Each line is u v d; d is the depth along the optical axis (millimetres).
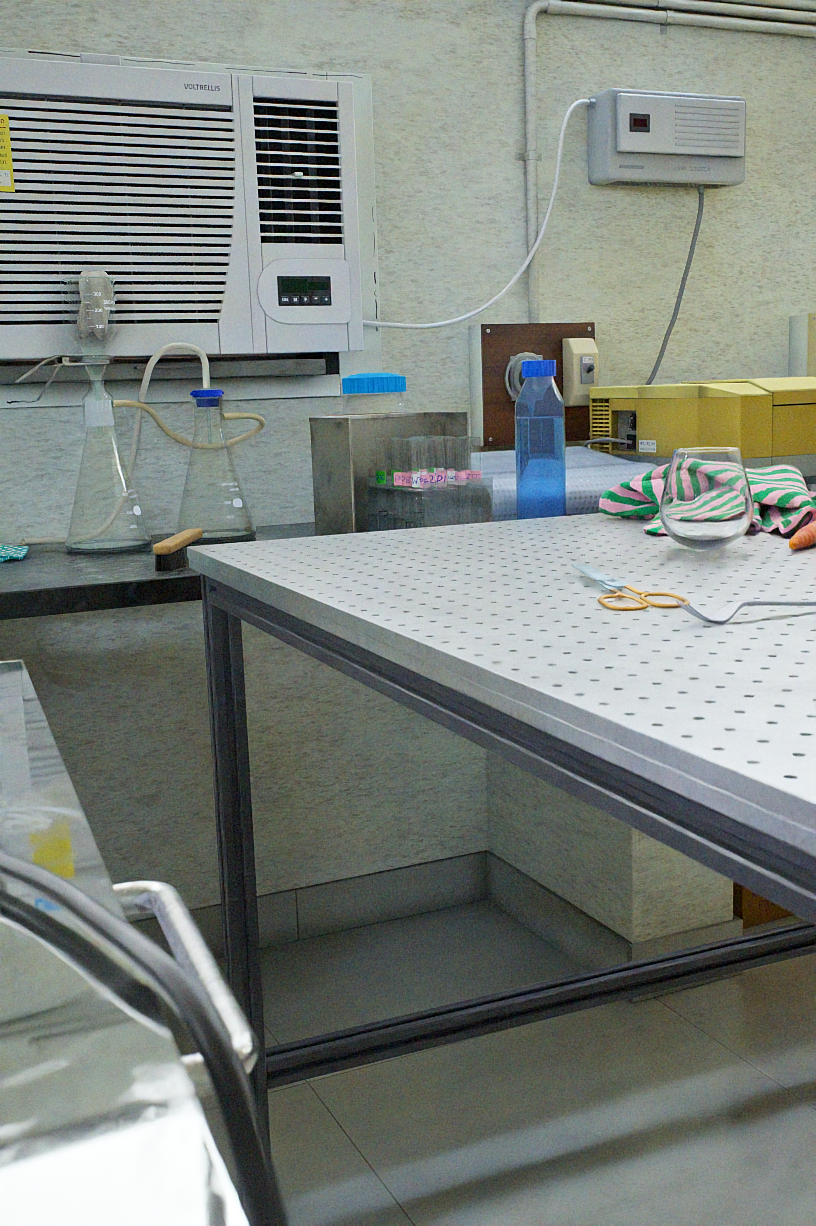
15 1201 301
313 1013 2161
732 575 1140
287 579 1210
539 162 2437
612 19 2458
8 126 1934
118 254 2043
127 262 2051
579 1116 1835
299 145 2188
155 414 2115
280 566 1300
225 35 2165
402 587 1138
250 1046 481
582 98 2456
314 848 2445
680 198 2577
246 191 2095
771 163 2655
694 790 614
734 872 608
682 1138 1774
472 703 853
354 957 2366
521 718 769
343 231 2174
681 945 2182
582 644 866
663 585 1099
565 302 2502
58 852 528
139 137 2015
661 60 2515
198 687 2305
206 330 2100
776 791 556
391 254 2341
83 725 2229
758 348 2707
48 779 630
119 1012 390
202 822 2344
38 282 2000
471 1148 1767
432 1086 1925
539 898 2407
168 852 2326
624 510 1609
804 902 564
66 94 1962
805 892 564
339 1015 2151
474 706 851
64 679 2204
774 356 2727
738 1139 1768
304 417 2316
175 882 2339
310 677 2392
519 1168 1719
